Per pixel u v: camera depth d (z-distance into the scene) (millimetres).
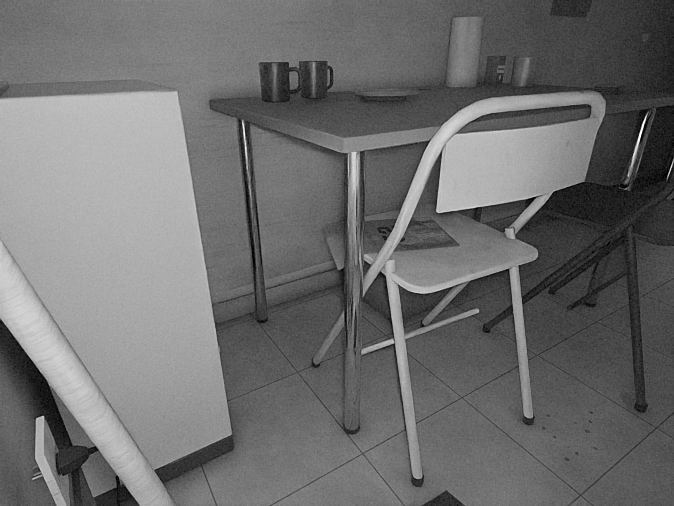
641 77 2366
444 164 632
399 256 901
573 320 1468
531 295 1238
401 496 894
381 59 1443
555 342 1359
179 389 857
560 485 914
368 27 1374
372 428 1056
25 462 625
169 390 845
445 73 1613
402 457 980
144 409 831
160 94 644
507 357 1294
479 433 1039
